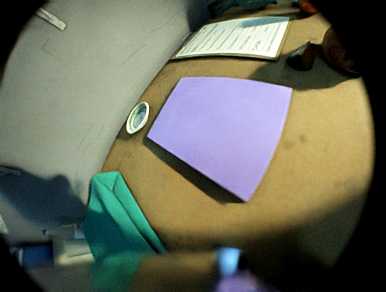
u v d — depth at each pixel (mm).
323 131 73
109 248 216
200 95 190
